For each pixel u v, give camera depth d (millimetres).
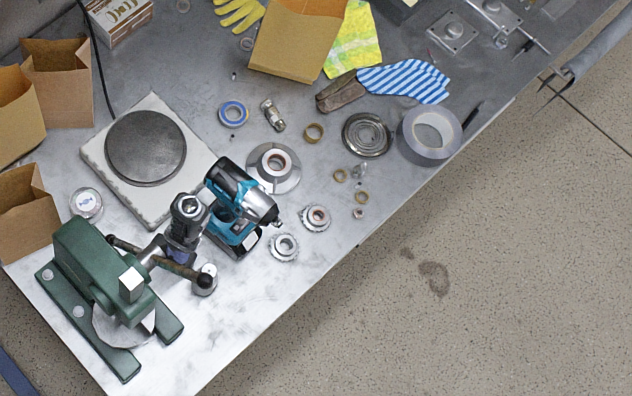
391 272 2438
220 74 1673
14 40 1681
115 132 1554
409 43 1706
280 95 1657
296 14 1385
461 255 2460
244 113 1624
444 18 1720
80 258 1207
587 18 1734
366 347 2354
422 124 1636
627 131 2622
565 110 2648
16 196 1452
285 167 1555
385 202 1573
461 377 2325
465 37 1703
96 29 1681
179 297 1499
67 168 1592
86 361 1453
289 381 2315
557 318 2392
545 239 2482
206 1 1739
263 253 1532
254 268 1521
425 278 2432
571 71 1790
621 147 2604
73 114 1565
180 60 1685
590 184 2552
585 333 2376
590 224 2502
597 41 1816
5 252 1456
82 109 1546
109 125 1574
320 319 2383
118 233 1543
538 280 2434
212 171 1322
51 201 1340
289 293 1504
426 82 1662
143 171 1525
